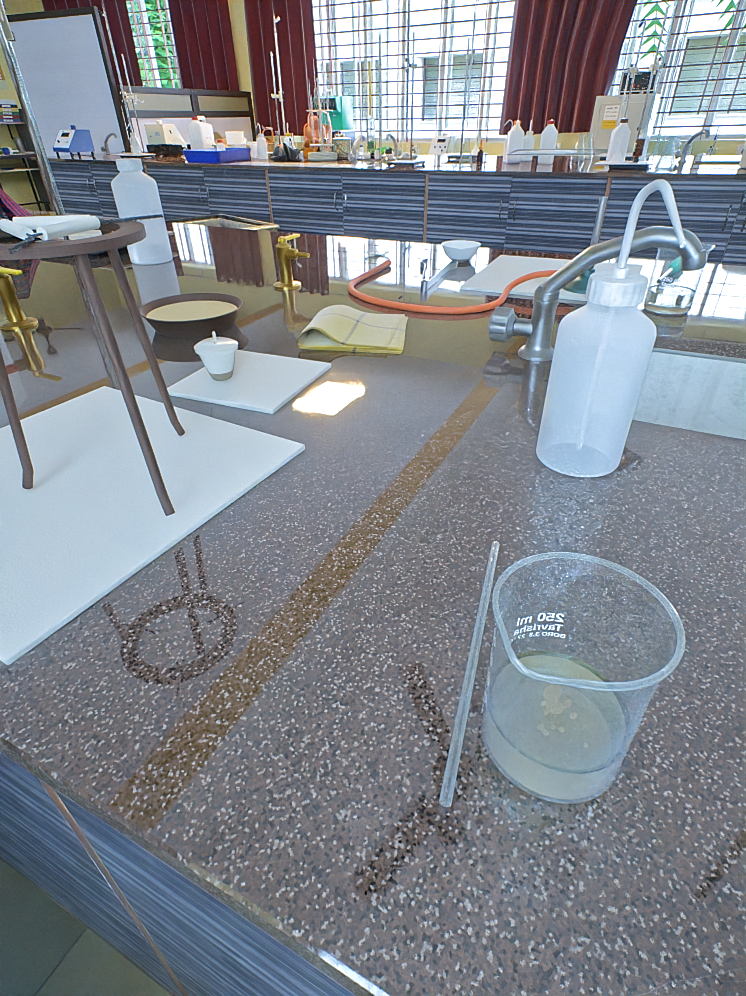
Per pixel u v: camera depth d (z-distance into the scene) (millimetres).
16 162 8136
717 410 819
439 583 382
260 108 7056
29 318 889
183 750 284
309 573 392
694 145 5410
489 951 215
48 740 290
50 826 559
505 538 422
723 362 785
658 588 375
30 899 1012
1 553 407
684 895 230
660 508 451
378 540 422
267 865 240
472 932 220
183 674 323
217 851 245
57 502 460
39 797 502
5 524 436
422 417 595
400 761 277
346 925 222
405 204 3502
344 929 221
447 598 370
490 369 705
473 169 3264
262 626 352
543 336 717
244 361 724
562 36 5336
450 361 730
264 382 665
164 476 492
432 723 294
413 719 296
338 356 752
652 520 438
